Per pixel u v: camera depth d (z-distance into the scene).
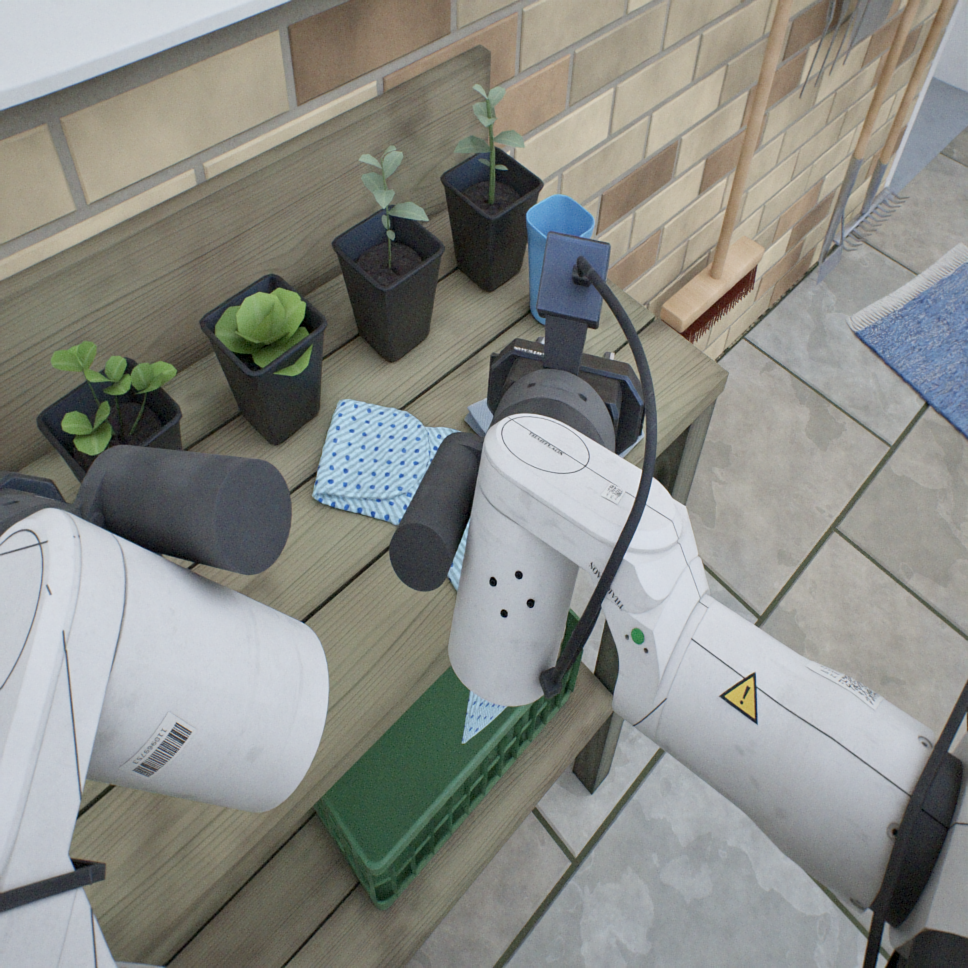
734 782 0.348
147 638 0.251
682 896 1.350
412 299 0.795
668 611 0.356
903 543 1.790
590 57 1.107
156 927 0.526
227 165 0.769
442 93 0.899
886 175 2.468
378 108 0.844
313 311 0.729
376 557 0.699
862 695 0.340
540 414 0.459
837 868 0.325
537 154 1.119
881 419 2.008
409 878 1.034
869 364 2.122
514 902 1.332
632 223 1.425
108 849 0.552
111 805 0.568
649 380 0.368
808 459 1.921
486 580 0.405
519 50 0.999
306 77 0.789
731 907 1.343
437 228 0.971
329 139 0.814
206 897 0.542
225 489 0.271
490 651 0.417
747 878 1.371
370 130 0.848
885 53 1.960
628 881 1.359
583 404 0.486
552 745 1.165
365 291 0.783
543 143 1.117
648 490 0.352
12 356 0.678
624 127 1.258
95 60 0.606
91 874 0.226
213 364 0.822
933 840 0.309
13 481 0.405
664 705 0.359
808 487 1.871
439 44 0.898
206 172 0.758
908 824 0.305
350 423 0.764
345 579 0.682
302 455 0.759
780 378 2.076
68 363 0.624
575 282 0.487
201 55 0.704
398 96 0.860
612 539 0.356
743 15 1.360
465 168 0.881
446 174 0.864
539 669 0.426
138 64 0.668
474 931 1.305
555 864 1.369
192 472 0.284
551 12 1.005
